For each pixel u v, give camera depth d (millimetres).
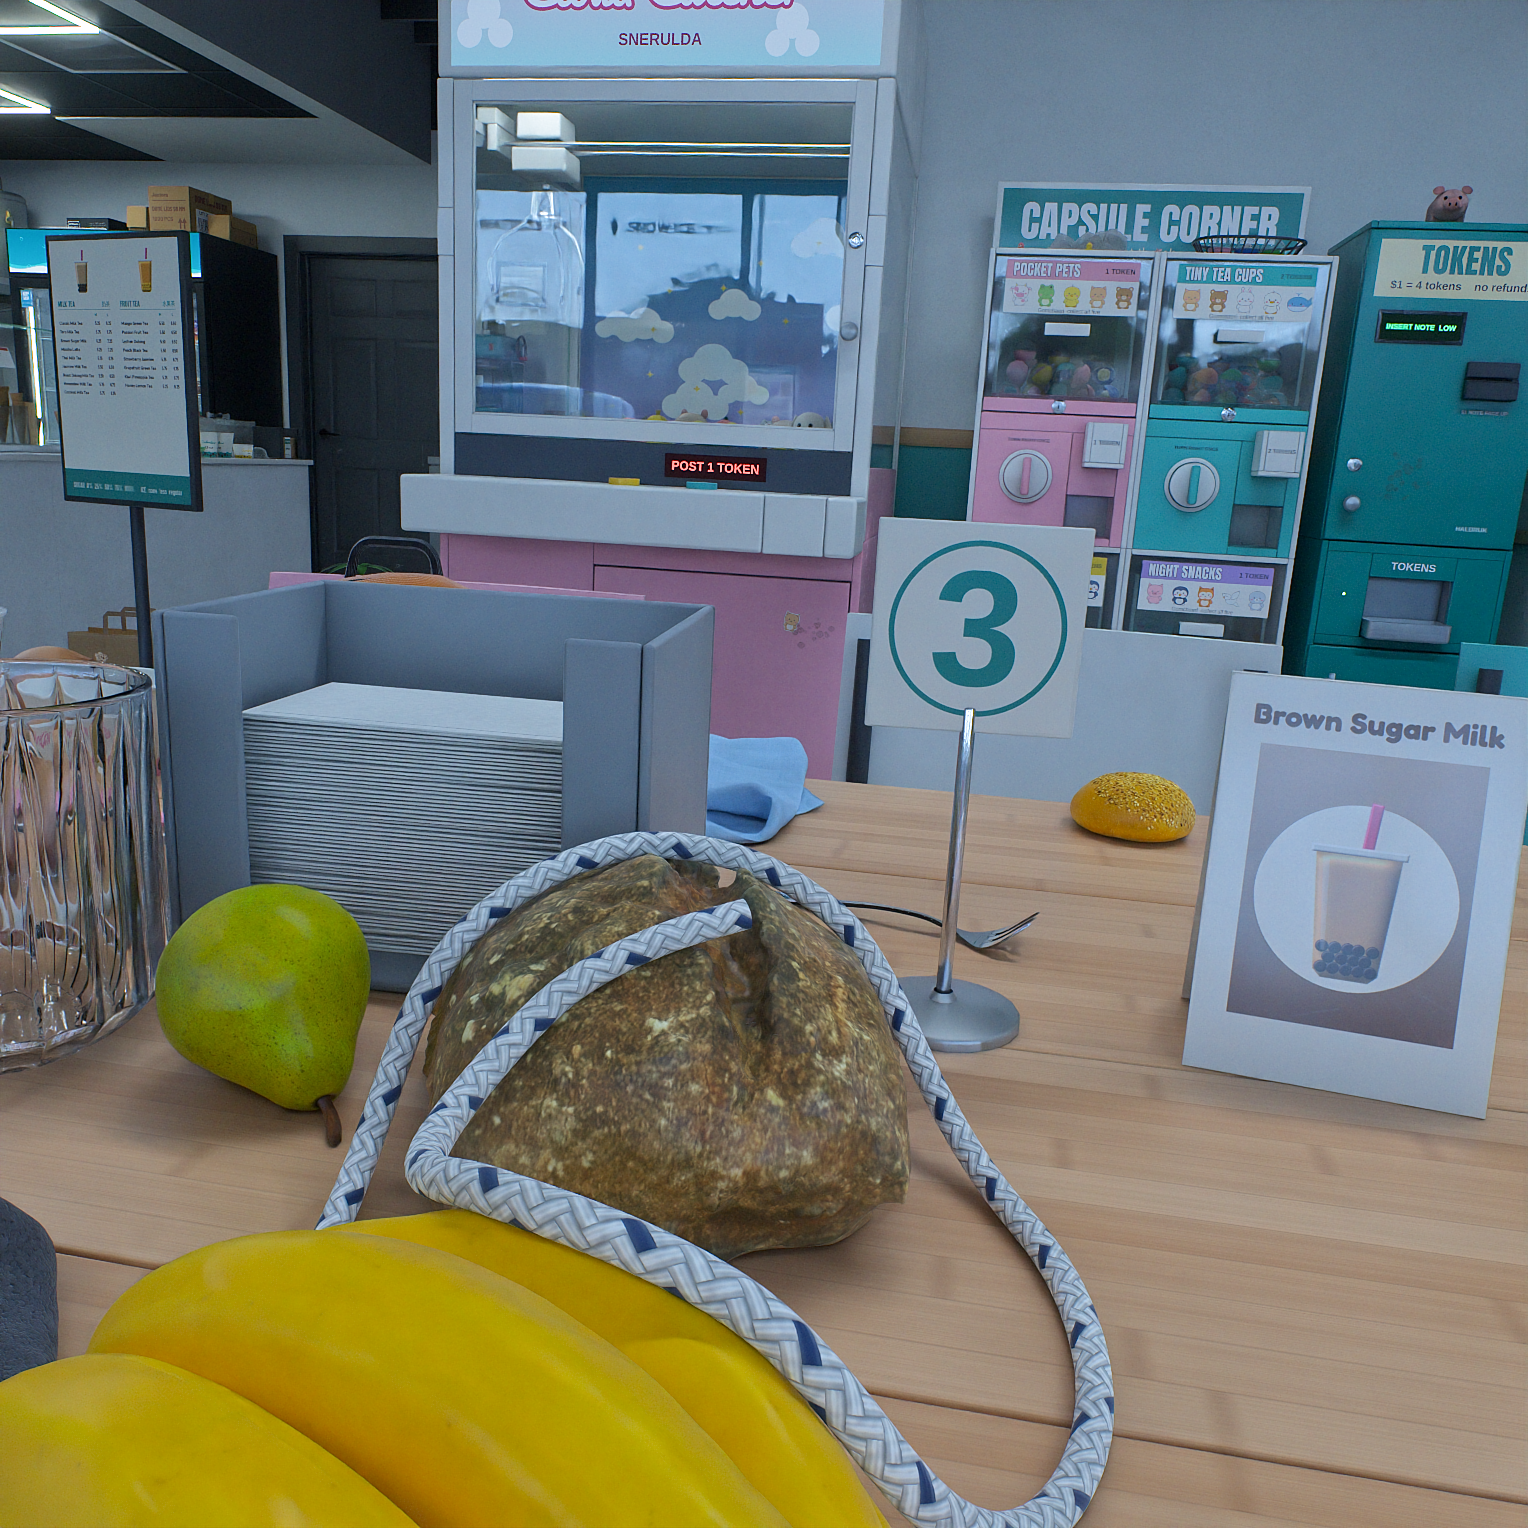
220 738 490
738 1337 219
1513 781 448
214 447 5638
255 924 402
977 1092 451
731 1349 214
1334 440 2637
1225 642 1148
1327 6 2752
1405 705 459
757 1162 325
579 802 477
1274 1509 272
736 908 353
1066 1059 480
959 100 2926
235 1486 158
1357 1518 271
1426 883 456
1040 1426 293
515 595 606
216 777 494
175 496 2933
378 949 536
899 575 470
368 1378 185
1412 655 2660
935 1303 335
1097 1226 373
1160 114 2858
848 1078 342
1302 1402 305
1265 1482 280
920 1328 325
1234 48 2802
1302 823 468
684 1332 216
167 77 5886
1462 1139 435
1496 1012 448
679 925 347
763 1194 330
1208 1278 351
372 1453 184
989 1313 332
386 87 6802
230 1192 367
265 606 560
